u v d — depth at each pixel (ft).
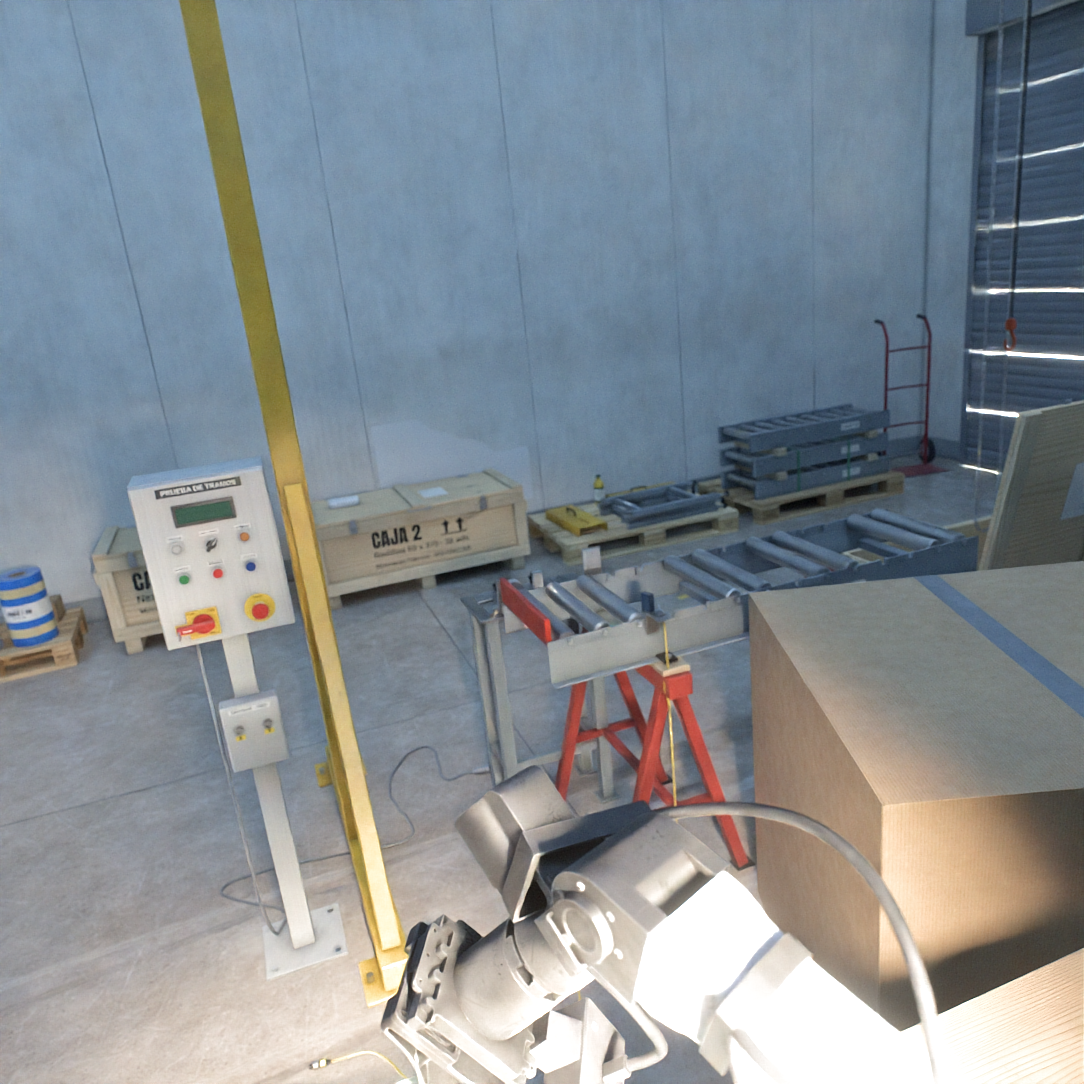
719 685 11.993
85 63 14.853
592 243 18.808
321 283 17.071
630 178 18.743
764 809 1.484
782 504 20.120
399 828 9.576
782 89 19.465
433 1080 1.791
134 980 7.791
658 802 9.548
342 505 17.005
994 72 19.070
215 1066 6.820
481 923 8.034
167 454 16.862
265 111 15.986
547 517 19.170
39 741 12.468
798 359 21.396
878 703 5.254
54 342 15.724
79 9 14.637
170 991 7.621
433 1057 1.681
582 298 19.040
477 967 1.712
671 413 20.528
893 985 4.649
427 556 16.814
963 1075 3.024
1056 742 4.672
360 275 17.290
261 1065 6.785
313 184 16.576
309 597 7.658
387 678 13.299
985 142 19.597
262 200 16.337
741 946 1.348
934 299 21.982
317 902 8.544
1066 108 17.648
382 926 7.404
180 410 16.747
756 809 1.496
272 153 16.199
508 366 18.834
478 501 16.845
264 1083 6.626
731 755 10.292
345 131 16.542
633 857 1.478
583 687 9.171
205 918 8.487
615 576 8.721
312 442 17.774
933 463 22.278
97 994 7.675
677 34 18.320
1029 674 5.403
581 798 9.768
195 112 15.601
